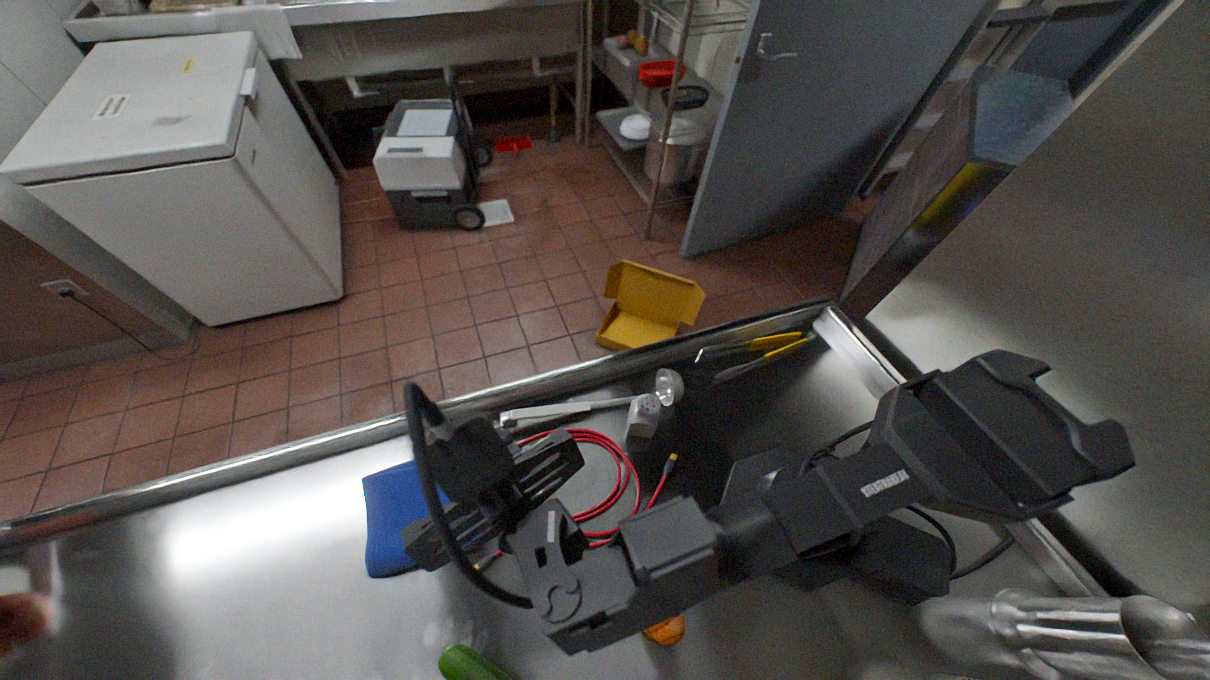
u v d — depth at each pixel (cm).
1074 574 57.7
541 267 219.6
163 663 52.0
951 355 68.7
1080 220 49.8
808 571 59.1
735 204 205.0
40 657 52.0
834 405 76.0
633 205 253.2
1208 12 38.0
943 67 189.8
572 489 65.9
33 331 157.6
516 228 237.6
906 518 64.6
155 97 145.6
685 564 22.2
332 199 229.1
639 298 191.7
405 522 60.6
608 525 62.9
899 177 217.5
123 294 160.5
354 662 52.5
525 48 231.3
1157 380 47.7
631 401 74.8
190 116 138.6
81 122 134.5
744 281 217.3
